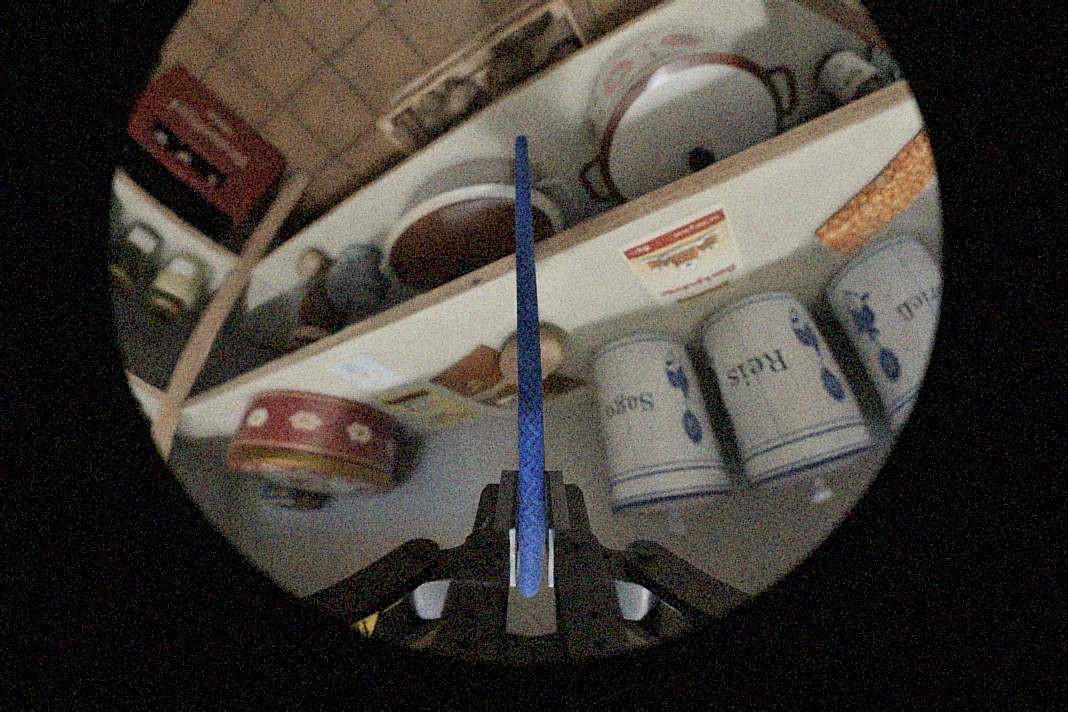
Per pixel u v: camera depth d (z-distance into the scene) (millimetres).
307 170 1074
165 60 778
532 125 573
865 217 240
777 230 269
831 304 322
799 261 297
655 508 285
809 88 525
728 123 421
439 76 717
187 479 729
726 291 323
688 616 68
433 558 88
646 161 461
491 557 89
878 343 259
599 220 277
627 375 351
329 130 982
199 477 762
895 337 244
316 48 820
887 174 221
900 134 204
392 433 533
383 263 679
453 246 563
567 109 555
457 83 906
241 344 1022
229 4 716
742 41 479
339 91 904
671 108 411
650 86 400
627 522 382
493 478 501
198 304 906
